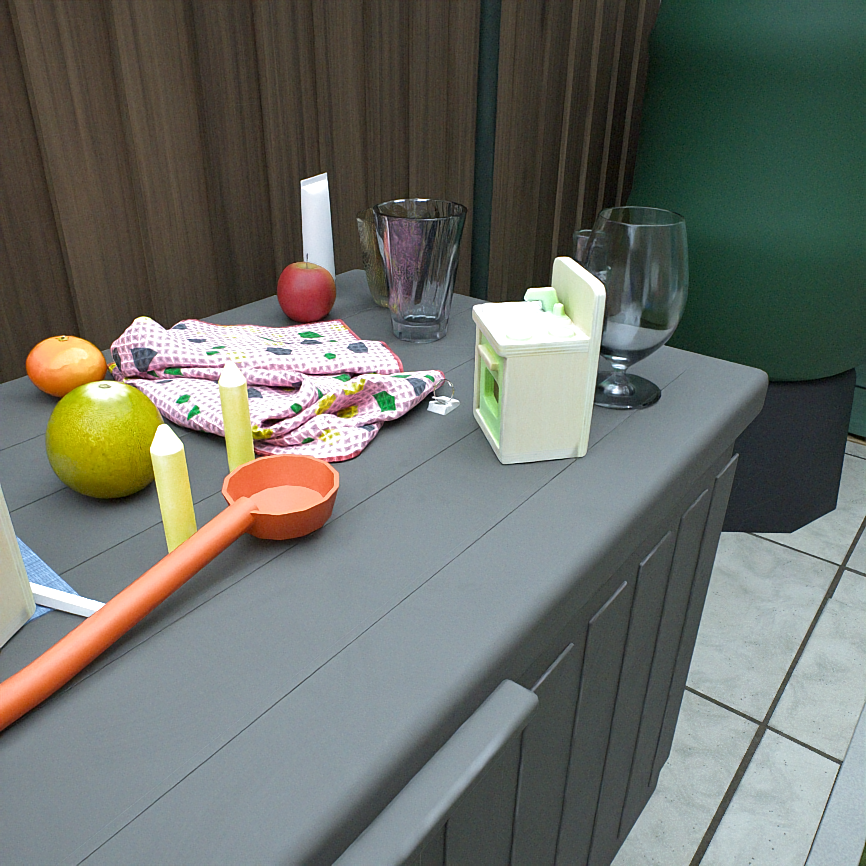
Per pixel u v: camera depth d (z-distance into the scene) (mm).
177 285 912
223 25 859
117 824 315
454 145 1240
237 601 436
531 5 1297
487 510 520
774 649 1232
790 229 1223
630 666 685
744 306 1310
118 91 795
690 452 600
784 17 1113
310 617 426
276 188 980
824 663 1207
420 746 365
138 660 396
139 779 335
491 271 1450
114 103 797
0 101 708
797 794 1004
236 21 874
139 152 821
